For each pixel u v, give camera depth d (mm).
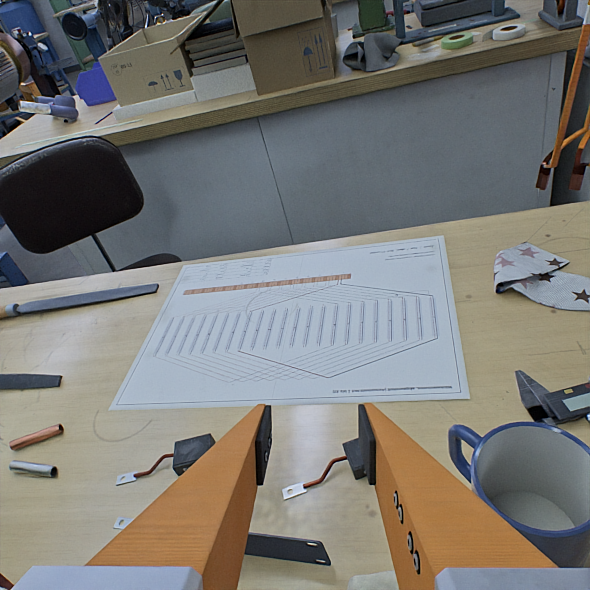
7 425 609
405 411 486
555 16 1303
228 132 1563
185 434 530
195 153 1621
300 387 542
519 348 512
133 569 67
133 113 1635
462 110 1452
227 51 1521
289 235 1803
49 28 7945
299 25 1344
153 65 1546
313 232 1785
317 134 1541
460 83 1403
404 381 514
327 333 599
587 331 508
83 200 1455
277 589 386
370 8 1690
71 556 451
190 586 64
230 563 95
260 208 1738
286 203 1715
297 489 447
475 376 498
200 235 1839
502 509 387
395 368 530
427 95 1433
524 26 1313
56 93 3636
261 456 137
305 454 475
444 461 435
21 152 1631
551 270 582
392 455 117
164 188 1719
